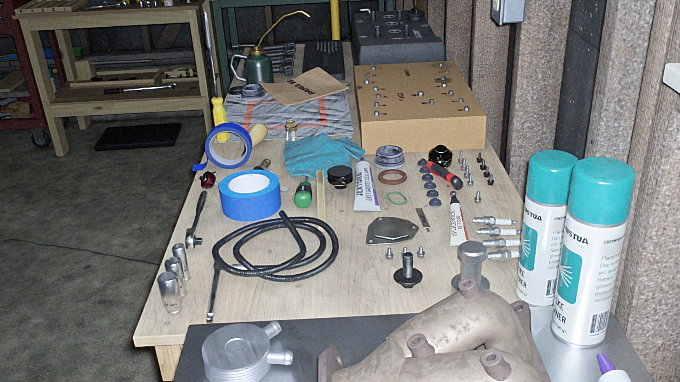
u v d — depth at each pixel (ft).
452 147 4.645
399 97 4.935
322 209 3.875
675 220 2.465
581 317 2.465
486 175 4.248
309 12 13.779
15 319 7.327
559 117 4.248
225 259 3.543
